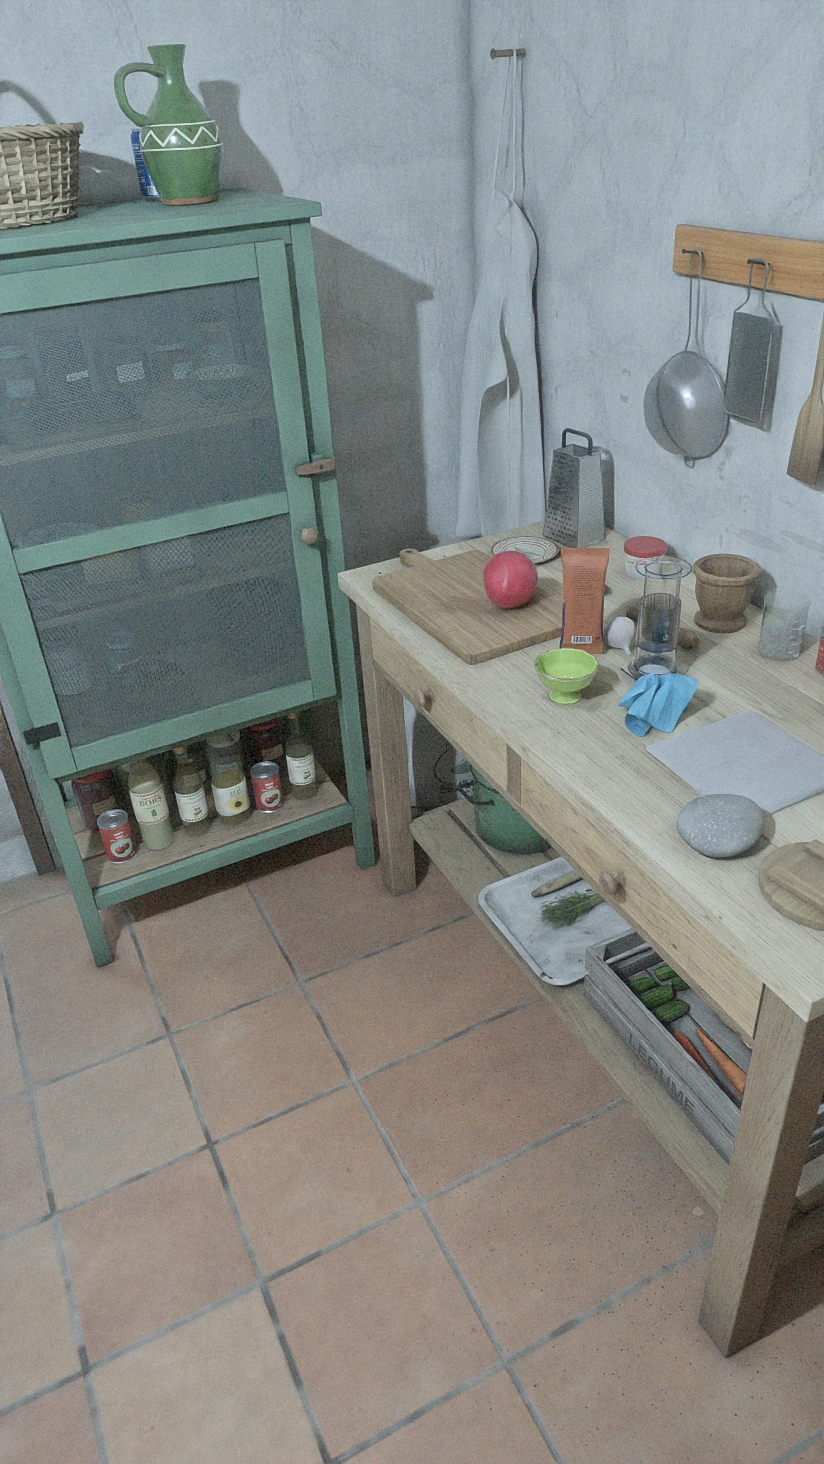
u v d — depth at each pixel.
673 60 1.638
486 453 2.334
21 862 2.669
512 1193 1.803
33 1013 2.225
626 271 1.885
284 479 1.941
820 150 1.441
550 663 1.606
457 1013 2.155
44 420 1.782
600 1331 1.599
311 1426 1.510
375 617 1.925
